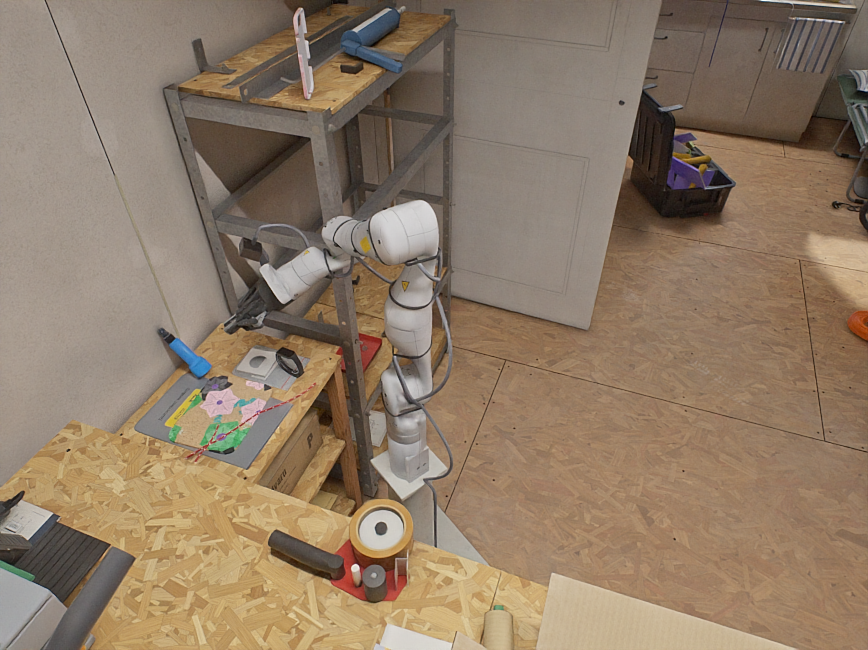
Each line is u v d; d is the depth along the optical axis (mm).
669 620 755
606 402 2409
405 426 1312
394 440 1359
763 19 3762
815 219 3436
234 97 1274
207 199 1445
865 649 1713
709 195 3383
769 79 3955
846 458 2204
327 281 2251
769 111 4074
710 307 2852
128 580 959
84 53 1103
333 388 1608
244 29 1497
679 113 4285
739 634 738
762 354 2612
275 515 1045
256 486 1089
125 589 948
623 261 3133
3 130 997
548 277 2619
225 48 1449
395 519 990
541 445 2251
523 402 2410
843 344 2658
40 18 1012
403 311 1081
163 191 1366
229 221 1480
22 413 1154
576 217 2381
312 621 911
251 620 912
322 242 1410
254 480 1284
